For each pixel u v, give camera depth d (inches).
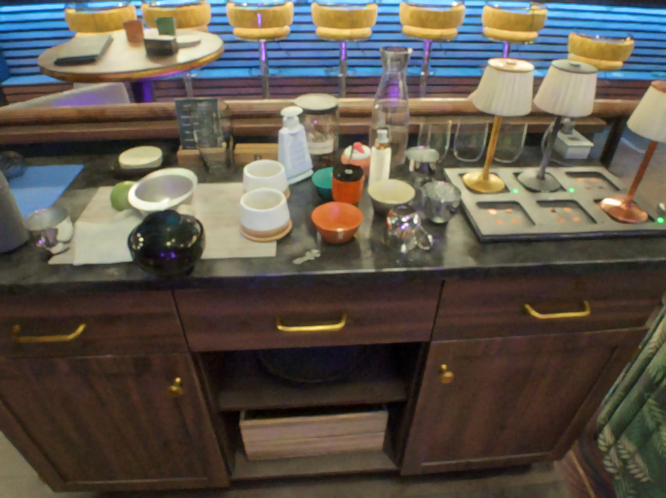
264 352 46.74
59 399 37.10
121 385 36.45
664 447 36.44
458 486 52.23
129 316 31.38
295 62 133.21
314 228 33.54
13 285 28.15
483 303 33.30
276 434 47.19
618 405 45.21
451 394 40.77
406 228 30.38
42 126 43.28
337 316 32.92
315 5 108.68
